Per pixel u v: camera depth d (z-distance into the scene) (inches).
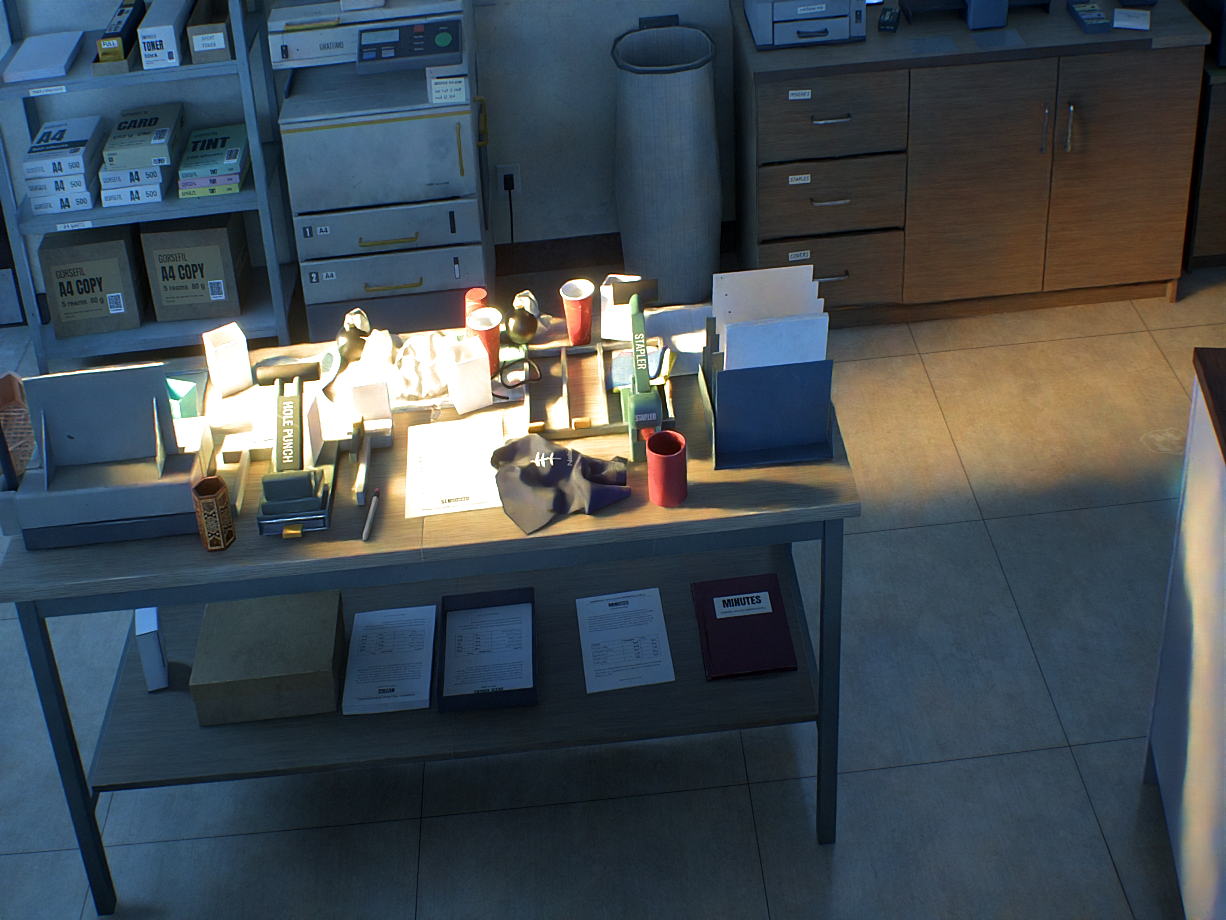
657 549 121.11
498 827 139.38
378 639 142.36
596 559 121.20
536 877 134.57
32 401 119.15
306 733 134.78
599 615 144.03
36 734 152.80
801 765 142.53
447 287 189.43
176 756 133.59
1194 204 201.99
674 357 134.55
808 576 163.41
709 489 121.20
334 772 146.13
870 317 201.00
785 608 143.05
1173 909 126.29
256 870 137.28
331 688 135.52
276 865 137.60
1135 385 186.50
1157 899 127.25
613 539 118.69
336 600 141.83
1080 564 161.47
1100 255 196.26
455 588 148.81
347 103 181.24
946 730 144.50
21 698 157.12
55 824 143.10
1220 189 200.10
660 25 204.07
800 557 165.95
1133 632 152.75
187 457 121.42
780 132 186.96
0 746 151.76
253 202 195.21
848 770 141.58
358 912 132.86
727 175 214.92
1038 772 139.45
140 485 119.09
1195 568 119.85
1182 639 123.78
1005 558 163.20
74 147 195.13
